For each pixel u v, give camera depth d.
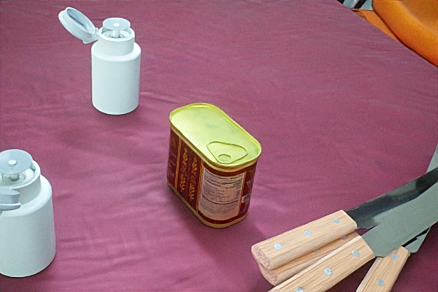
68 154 0.668
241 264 0.568
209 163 0.559
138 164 0.667
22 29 0.882
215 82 0.824
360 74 0.886
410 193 0.618
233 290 0.542
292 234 0.542
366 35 0.994
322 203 0.649
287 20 1.006
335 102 0.816
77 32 0.670
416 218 0.589
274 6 1.046
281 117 0.773
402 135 0.771
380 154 0.732
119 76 0.705
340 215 0.569
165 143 0.703
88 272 0.540
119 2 0.991
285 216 0.627
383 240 0.566
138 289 0.531
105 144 0.689
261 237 0.599
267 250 0.523
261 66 0.873
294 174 0.684
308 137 0.744
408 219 0.586
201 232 0.595
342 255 0.539
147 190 0.635
